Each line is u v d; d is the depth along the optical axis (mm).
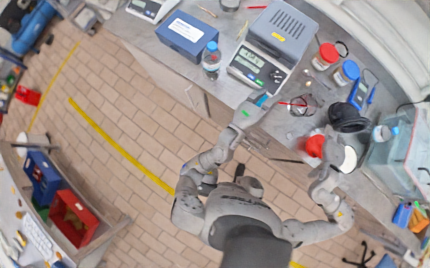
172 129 1549
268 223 404
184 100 1361
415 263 694
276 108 658
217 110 943
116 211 1463
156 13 646
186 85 857
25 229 614
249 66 611
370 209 618
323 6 600
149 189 1493
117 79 1593
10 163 722
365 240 1441
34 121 1538
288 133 649
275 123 652
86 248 799
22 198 641
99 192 1478
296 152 642
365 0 423
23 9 1062
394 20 394
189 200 427
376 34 505
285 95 664
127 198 1480
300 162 807
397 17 373
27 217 625
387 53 540
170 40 599
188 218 400
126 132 1541
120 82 1590
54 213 1087
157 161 1519
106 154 1518
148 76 1597
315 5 619
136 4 652
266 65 594
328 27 668
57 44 1647
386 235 851
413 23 330
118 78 1594
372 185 630
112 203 1470
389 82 634
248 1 711
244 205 438
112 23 695
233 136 511
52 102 1564
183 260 1425
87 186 1481
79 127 1540
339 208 415
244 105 545
